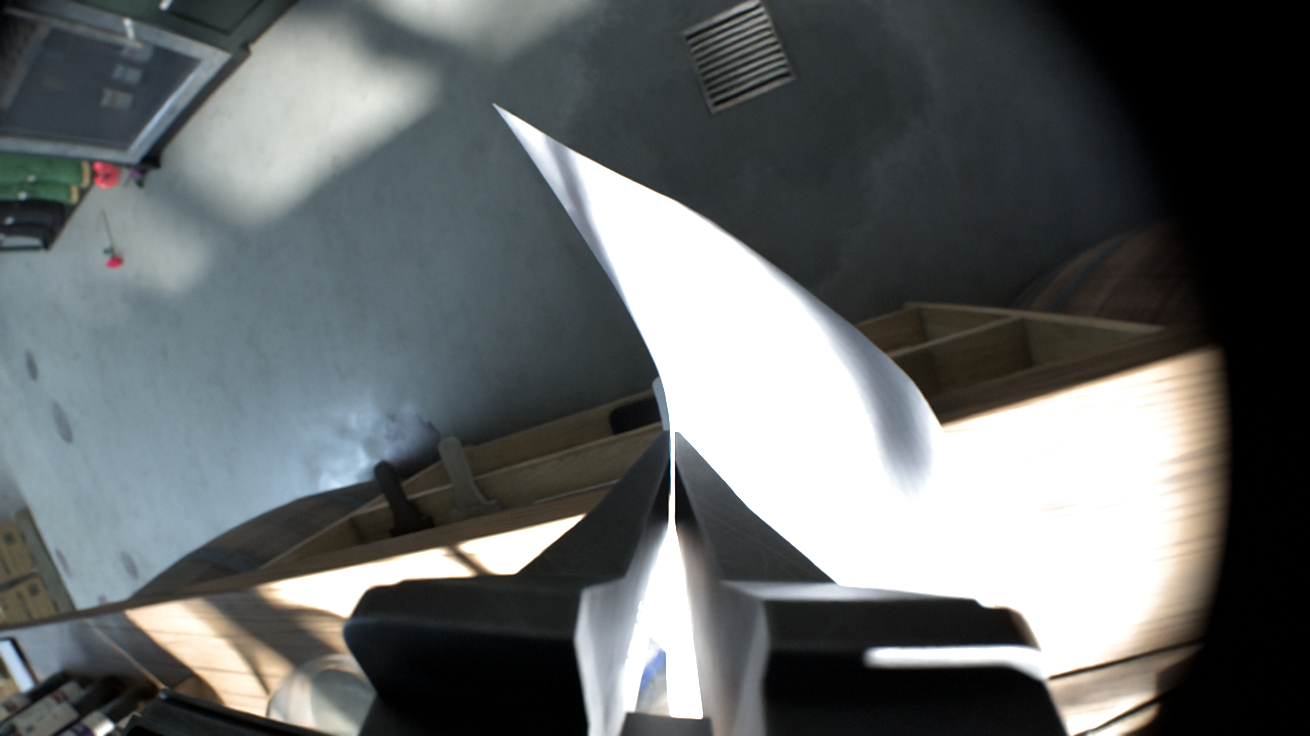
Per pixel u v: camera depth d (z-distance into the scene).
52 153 1.241
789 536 0.154
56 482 2.586
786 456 0.163
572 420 1.185
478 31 1.107
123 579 2.545
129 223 1.737
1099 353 0.179
